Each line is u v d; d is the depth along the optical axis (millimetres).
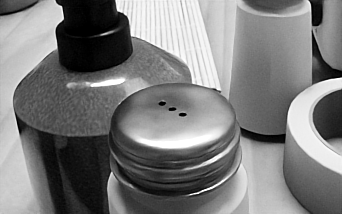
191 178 129
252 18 266
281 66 273
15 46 452
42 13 523
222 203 140
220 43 423
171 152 125
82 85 183
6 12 529
